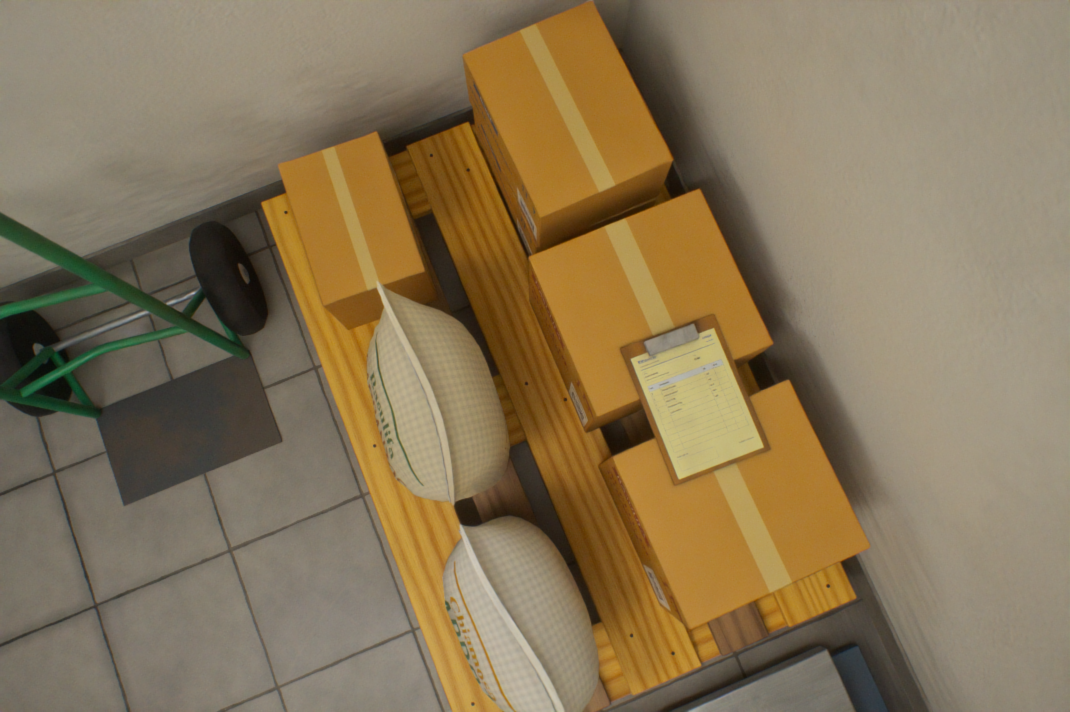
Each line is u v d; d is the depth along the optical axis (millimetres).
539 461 1677
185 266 1902
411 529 1657
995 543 1166
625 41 1850
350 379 1709
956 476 1197
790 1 1125
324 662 1754
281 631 1765
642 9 1672
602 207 1498
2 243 1646
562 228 1516
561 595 1313
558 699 1184
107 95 1355
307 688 1745
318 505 1809
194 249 1659
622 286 1418
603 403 1384
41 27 1166
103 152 1496
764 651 1749
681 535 1347
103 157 1510
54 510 1812
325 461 1825
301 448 1830
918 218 1037
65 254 1124
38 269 1799
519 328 1724
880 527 1540
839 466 1617
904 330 1177
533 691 1224
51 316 1885
